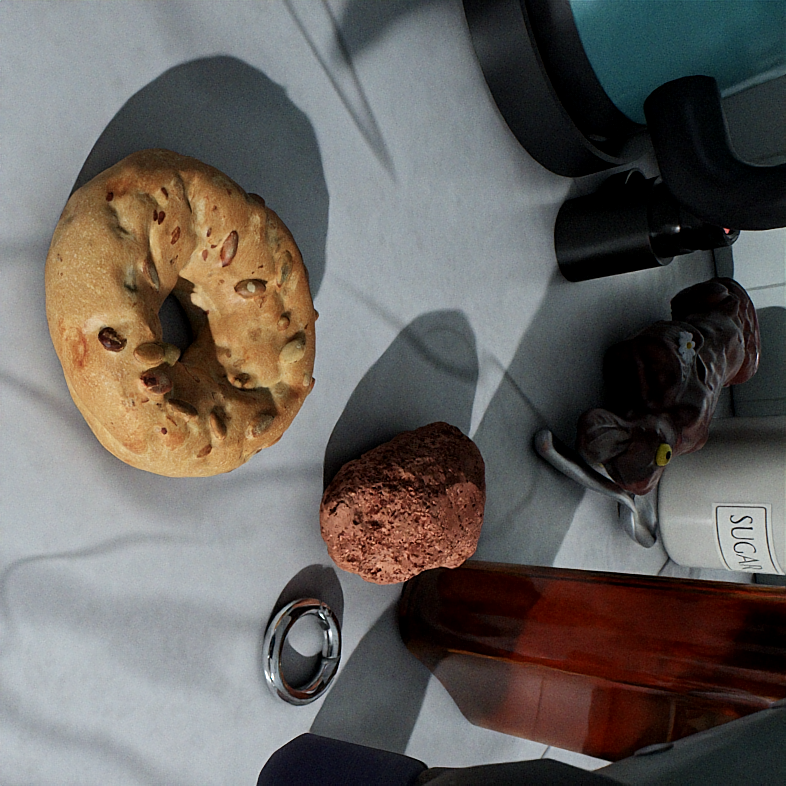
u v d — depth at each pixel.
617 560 0.432
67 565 0.216
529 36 0.300
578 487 0.398
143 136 0.222
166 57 0.225
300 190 0.262
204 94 0.235
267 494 0.262
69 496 0.215
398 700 0.315
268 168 0.252
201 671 0.249
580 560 0.405
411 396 0.307
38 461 0.209
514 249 0.346
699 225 0.326
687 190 0.302
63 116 0.206
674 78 0.304
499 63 0.313
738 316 0.424
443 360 0.319
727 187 0.291
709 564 0.459
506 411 0.351
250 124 0.247
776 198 0.280
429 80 0.301
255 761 0.267
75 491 0.216
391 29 0.285
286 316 0.225
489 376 0.340
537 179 0.354
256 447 0.223
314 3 0.260
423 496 0.254
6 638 0.206
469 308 0.328
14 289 0.201
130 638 0.231
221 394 0.216
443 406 0.321
